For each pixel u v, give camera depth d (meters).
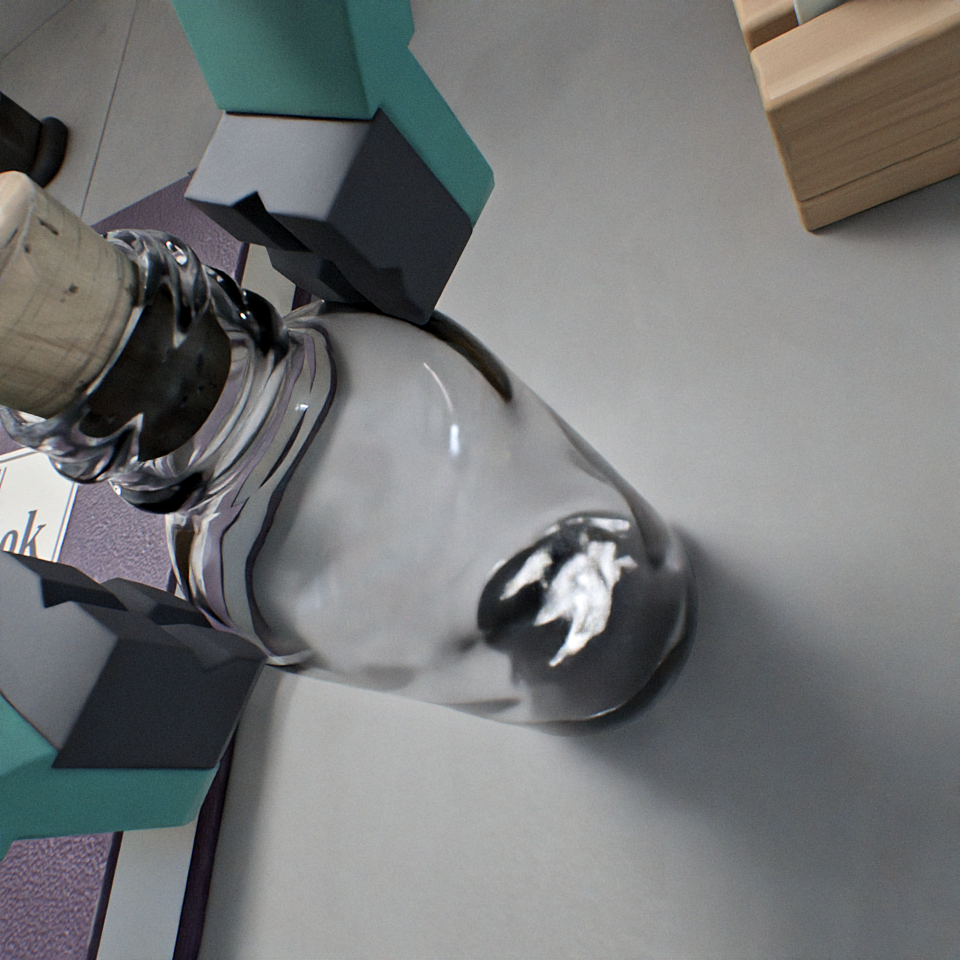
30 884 0.142
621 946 0.109
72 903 0.134
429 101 0.060
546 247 0.164
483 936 0.119
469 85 0.199
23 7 0.411
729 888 0.104
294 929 0.137
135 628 0.057
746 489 0.123
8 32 0.423
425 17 0.221
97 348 0.052
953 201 0.122
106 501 0.174
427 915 0.125
